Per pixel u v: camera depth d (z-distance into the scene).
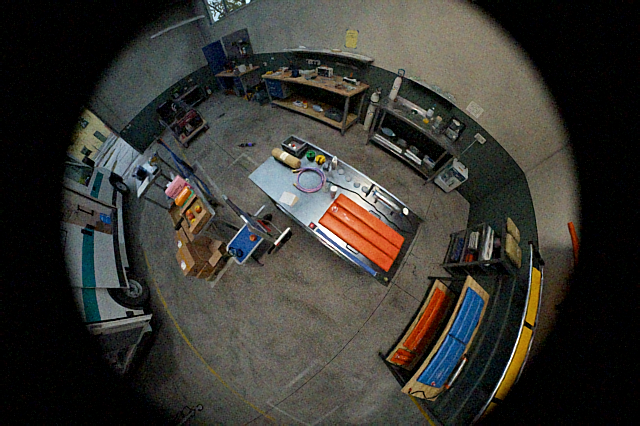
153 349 0.865
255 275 1.579
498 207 1.189
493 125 0.863
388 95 1.678
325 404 0.888
